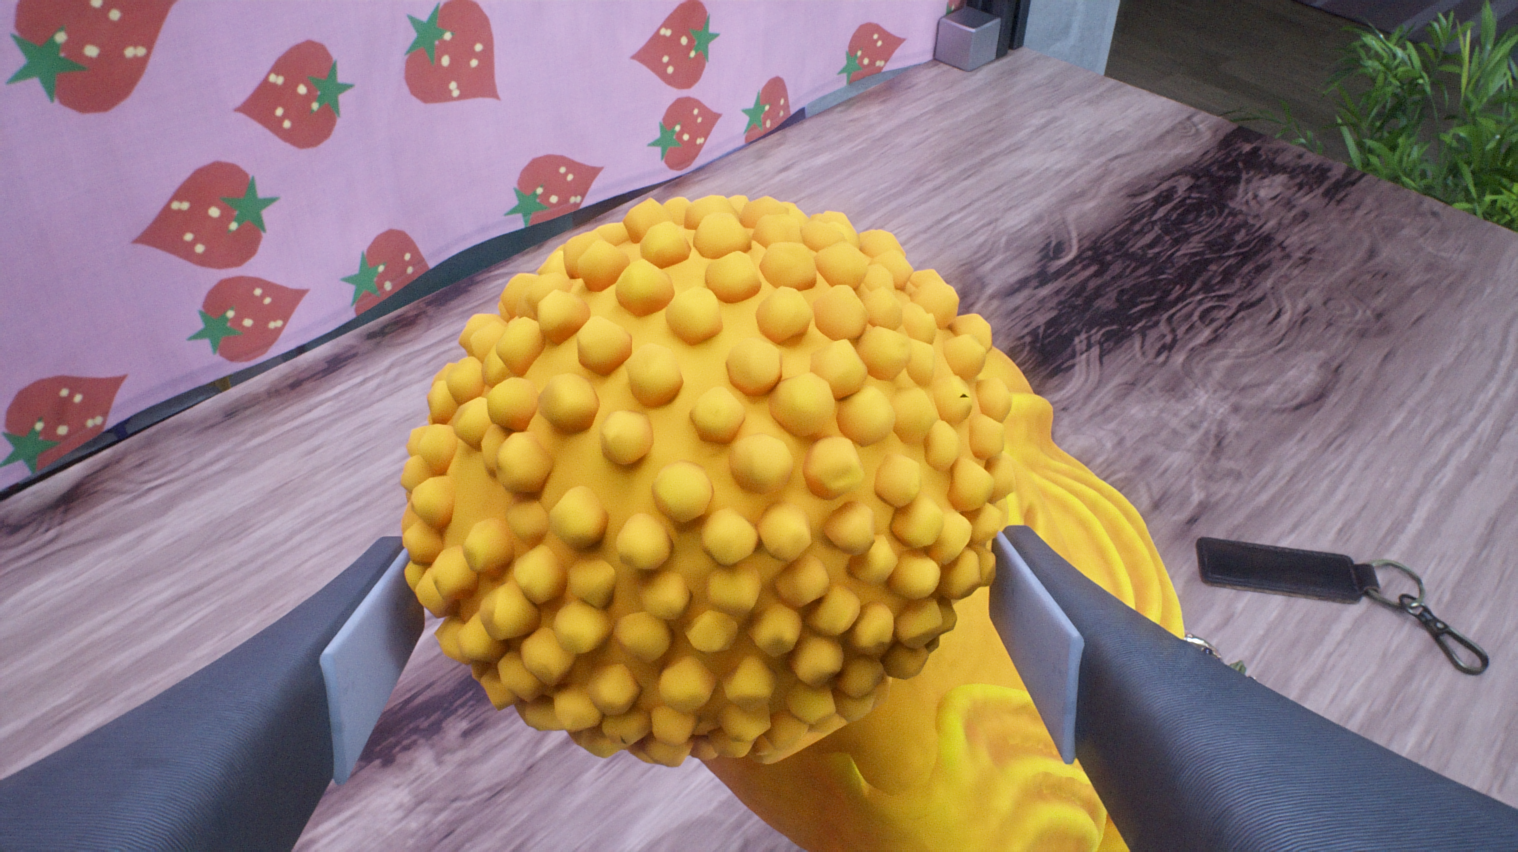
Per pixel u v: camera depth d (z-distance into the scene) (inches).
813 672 4.22
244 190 23.44
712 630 4.07
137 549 21.39
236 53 22.02
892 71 76.99
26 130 20.02
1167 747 3.39
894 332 4.12
